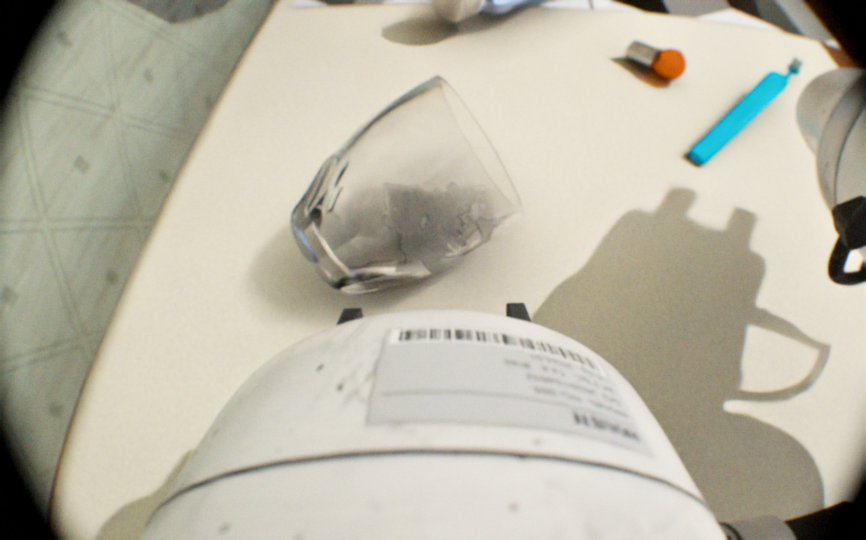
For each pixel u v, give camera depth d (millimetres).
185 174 256
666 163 246
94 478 163
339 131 269
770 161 246
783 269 206
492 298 204
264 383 54
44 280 198
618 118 267
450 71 298
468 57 306
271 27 344
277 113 282
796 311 193
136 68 253
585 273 209
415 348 52
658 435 50
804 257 209
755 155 249
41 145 189
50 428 199
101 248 239
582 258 214
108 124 236
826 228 219
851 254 209
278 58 317
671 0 350
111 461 167
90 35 210
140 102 261
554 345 58
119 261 255
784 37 326
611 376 58
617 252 215
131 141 257
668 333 191
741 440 164
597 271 209
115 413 178
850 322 188
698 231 220
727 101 276
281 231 229
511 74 294
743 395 174
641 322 194
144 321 203
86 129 219
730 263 209
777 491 152
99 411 179
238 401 54
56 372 206
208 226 233
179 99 301
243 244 225
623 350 188
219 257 222
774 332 188
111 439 172
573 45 312
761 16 341
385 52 314
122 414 178
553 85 286
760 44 317
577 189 237
